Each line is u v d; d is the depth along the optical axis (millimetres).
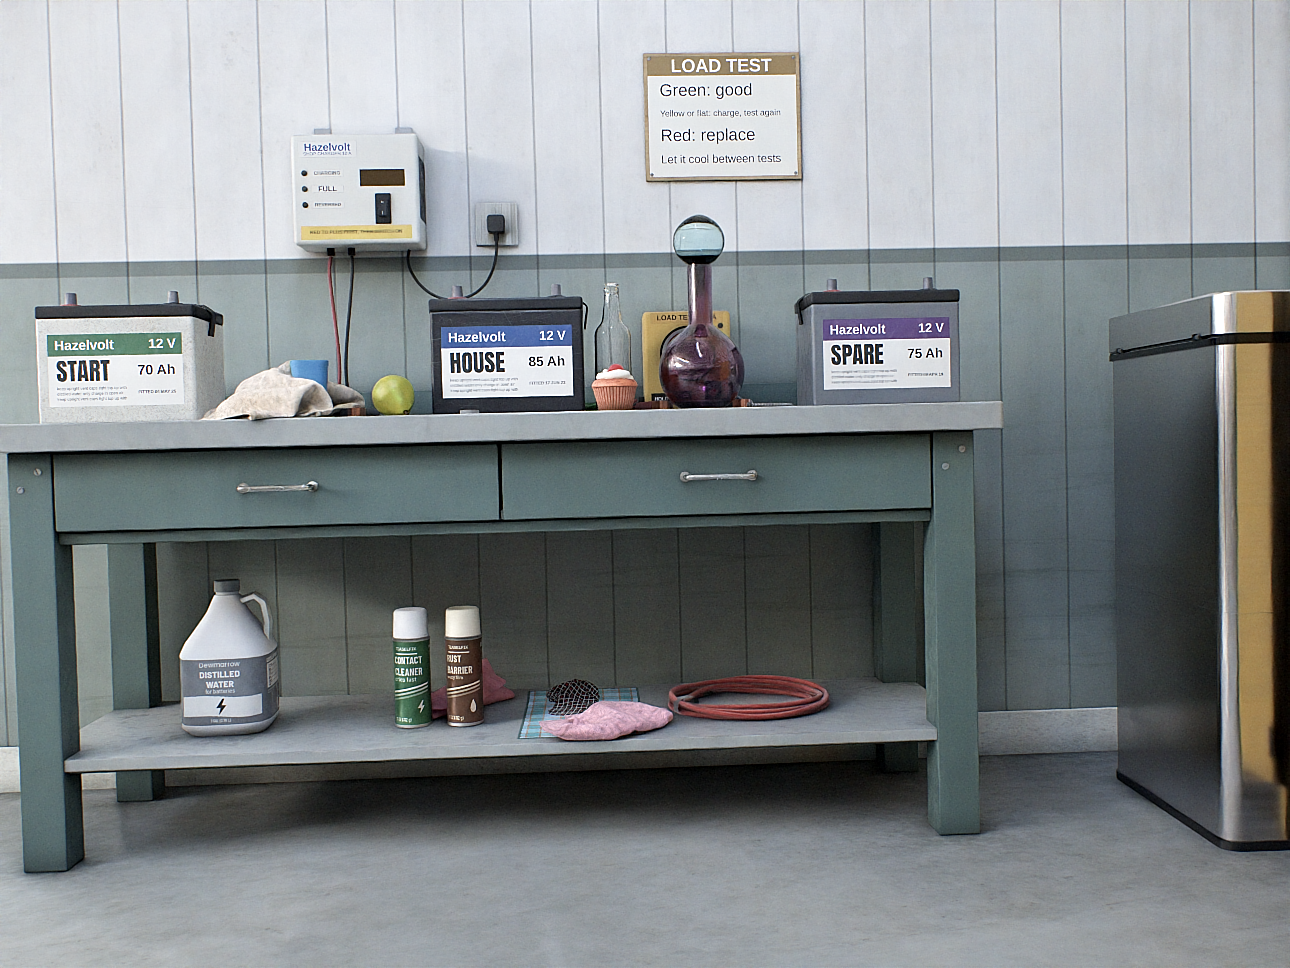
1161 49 2487
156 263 2400
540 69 2426
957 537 1999
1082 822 2065
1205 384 1933
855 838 2012
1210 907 1688
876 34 2457
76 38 2379
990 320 2487
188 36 2390
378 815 2201
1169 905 1698
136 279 2399
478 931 1667
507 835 2071
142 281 2400
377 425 1912
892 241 2472
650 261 2448
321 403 1966
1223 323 1881
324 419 1907
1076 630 2515
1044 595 2510
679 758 2476
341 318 2421
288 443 1906
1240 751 1900
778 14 2446
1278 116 2504
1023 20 2471
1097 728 2518
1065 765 2417
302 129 2406
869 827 2066
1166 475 2079
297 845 2046
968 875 1832
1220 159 2500
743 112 2441
